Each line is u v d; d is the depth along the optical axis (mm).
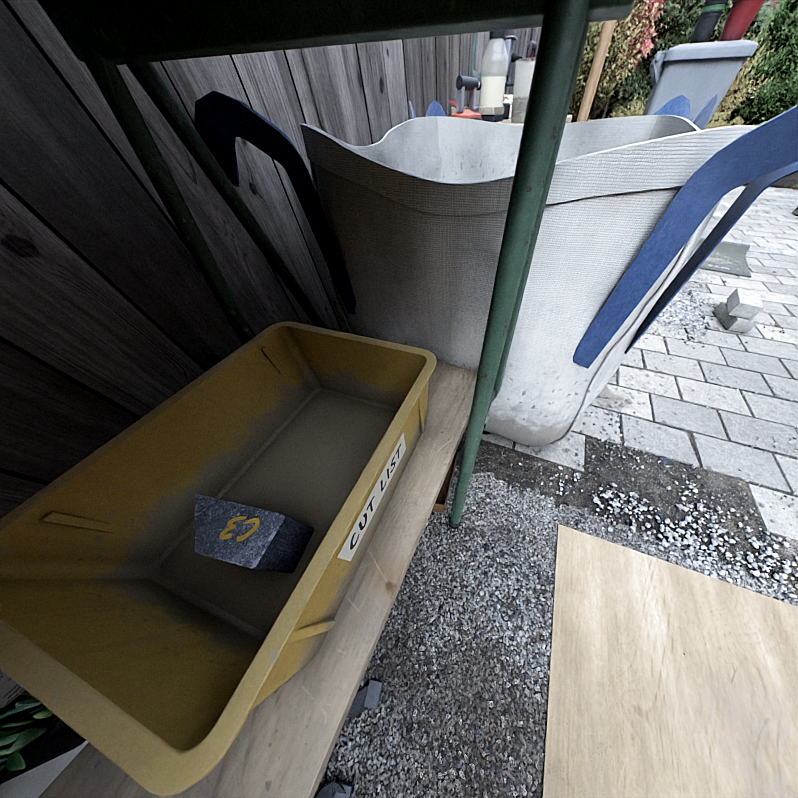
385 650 492
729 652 484
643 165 273
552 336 460
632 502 680
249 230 424
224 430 369
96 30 238
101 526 269
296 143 548
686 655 482
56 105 293
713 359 1053
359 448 431
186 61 373
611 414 871
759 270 1619
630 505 675
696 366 1027
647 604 532
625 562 581
